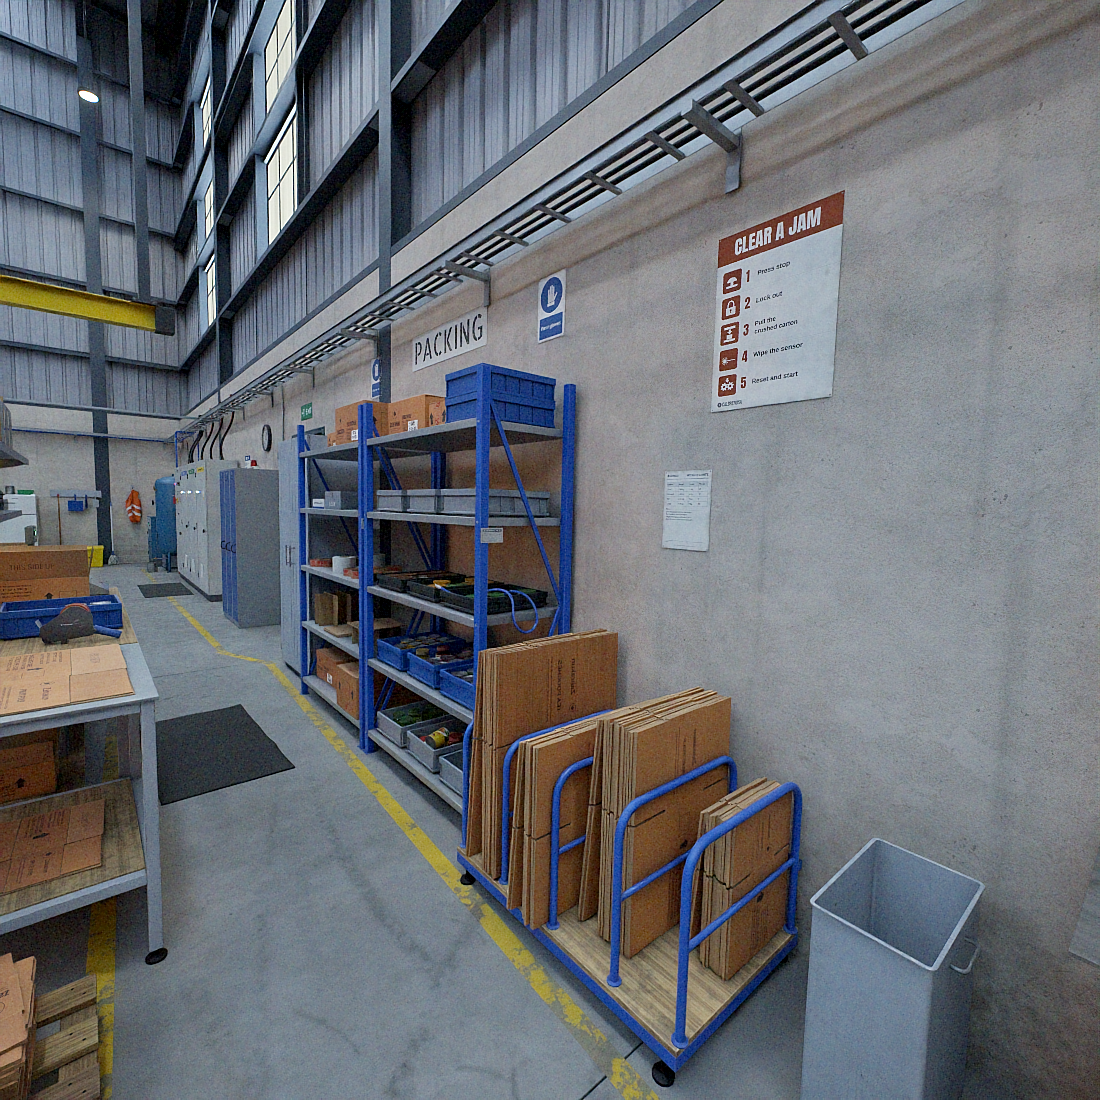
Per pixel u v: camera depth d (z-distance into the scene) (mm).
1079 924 883
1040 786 1323
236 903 1976
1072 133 1242
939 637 1470
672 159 1992
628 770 1589
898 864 1489
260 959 1738
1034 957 1343
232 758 3061
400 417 2934
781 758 1820
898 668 1547
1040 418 1300
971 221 1387
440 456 3339
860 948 1194
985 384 1377
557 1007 1594
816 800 1736
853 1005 1209
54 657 1977
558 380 2598
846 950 1217
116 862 1731
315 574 3793
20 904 1544
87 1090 1210
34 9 10574
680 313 2062
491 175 2951
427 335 3542
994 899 1399
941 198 1433
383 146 3938
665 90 2078
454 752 2643
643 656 2258
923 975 1104
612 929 1530
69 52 10933
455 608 2439
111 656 2005
